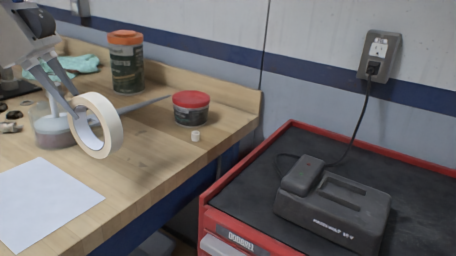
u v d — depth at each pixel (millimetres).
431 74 735
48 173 675
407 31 733
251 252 543
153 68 1208
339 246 530
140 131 869
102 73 1284
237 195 632
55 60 528
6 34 439
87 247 544
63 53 1509
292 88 944
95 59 1317
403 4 719
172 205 922
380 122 835
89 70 1253
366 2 759
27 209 577
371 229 495
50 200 602
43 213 570
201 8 1027
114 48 1021
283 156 776
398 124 812
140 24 1206
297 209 553
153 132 869
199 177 1010
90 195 621
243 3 939
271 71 963
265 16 914
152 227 868
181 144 821
